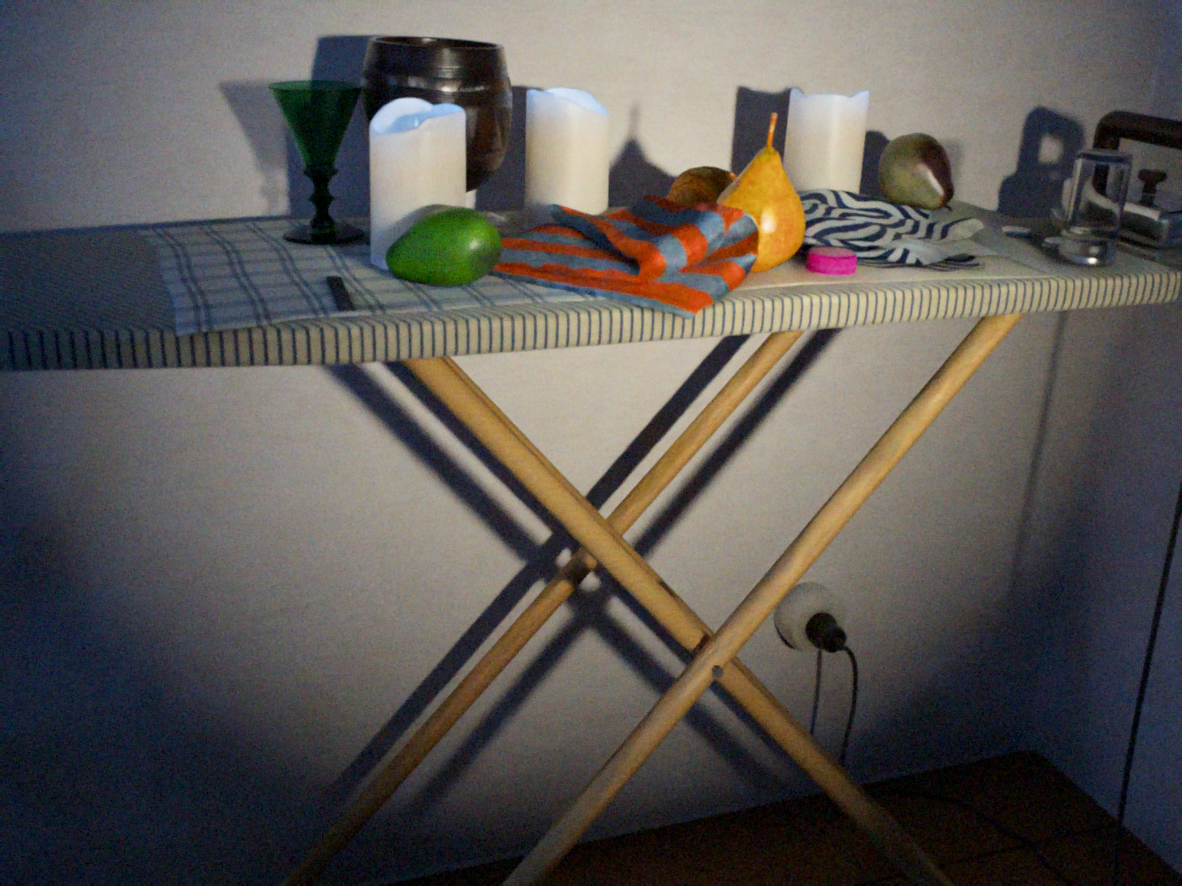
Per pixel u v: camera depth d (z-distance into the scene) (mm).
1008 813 1759
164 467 1301
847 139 1190
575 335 917
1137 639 1684
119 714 1384
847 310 988
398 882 1592
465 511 1437
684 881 1611
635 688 1611
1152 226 1183
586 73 1301
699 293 930
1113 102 1533
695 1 1312
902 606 1714
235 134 1207
